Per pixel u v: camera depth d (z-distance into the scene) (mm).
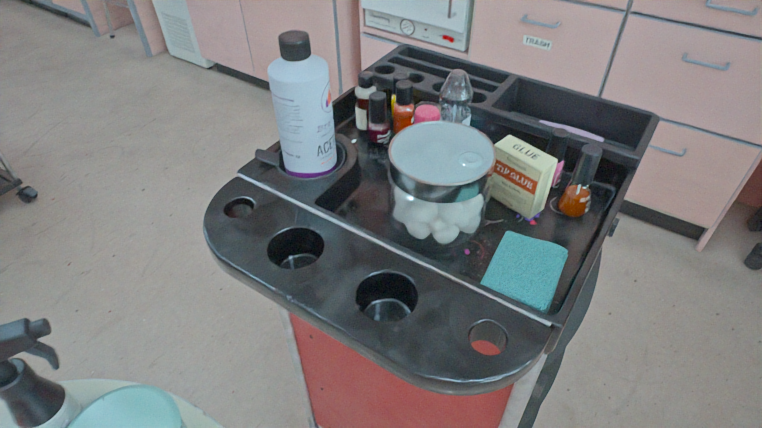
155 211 1800
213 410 1262
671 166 1495
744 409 1247
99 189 1892
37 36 2890
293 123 510
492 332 421
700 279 1546
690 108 1370
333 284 442
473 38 1614
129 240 1696
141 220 1767
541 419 1235
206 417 539
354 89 690
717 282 1536
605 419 1233
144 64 2623
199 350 1386
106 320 1462
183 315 1472
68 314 1479
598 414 1242
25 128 2199
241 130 2167
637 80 1405
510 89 673
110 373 1339
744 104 1291
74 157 2040
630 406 1256
